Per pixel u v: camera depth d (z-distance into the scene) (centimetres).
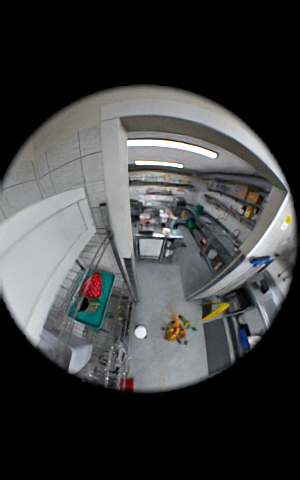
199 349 61.2
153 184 328.8
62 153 14.9
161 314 122.3
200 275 182.7
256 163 11.8
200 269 196.8
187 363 46.5
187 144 66.6
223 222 200.0
